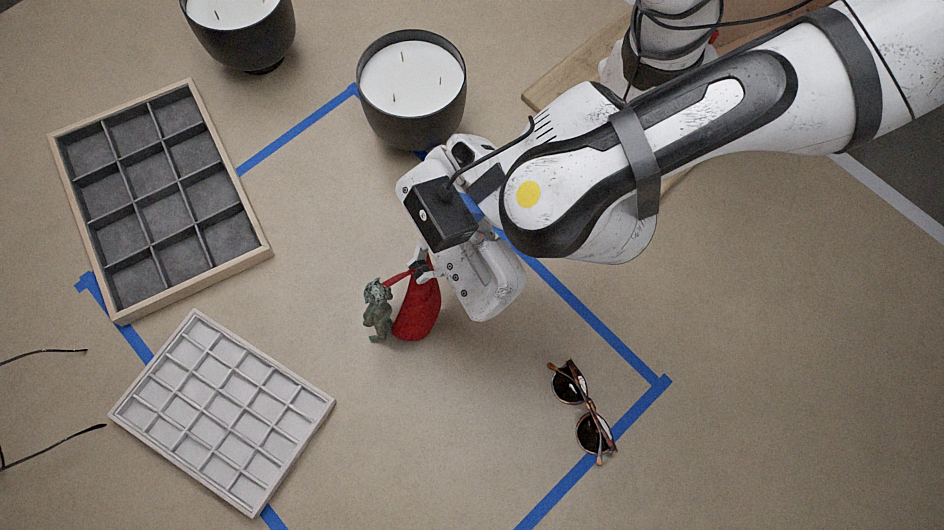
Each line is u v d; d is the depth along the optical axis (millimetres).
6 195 994
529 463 864
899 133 2127
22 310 927
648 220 608
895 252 991
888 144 2110
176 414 872
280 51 1017
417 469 858
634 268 972
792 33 483
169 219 981
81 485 841
